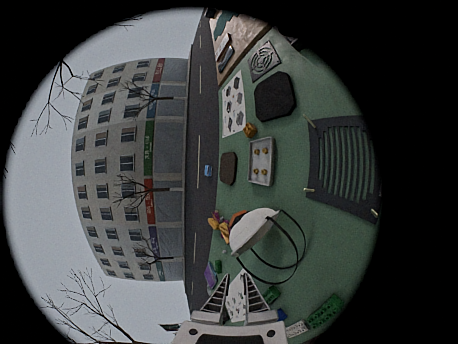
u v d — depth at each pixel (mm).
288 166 153
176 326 938
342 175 51
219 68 292
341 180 54
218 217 493
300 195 131
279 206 181
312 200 107
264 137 203
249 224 156
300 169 127
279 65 70
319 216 92
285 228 162
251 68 145
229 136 367
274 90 118
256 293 76
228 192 408
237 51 145
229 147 378
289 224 153
